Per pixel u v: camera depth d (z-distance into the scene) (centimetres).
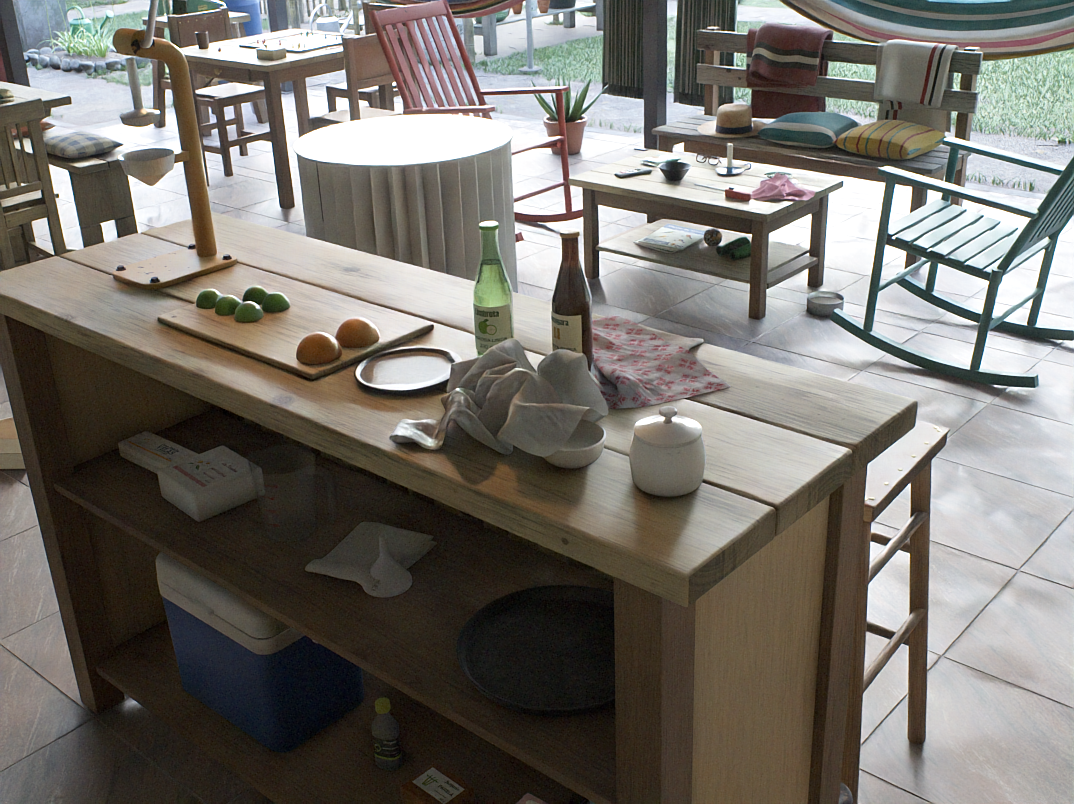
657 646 141.6
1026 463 359.8
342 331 194.3
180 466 239.4
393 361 189.4
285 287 221.4
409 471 161.0
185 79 226.2
